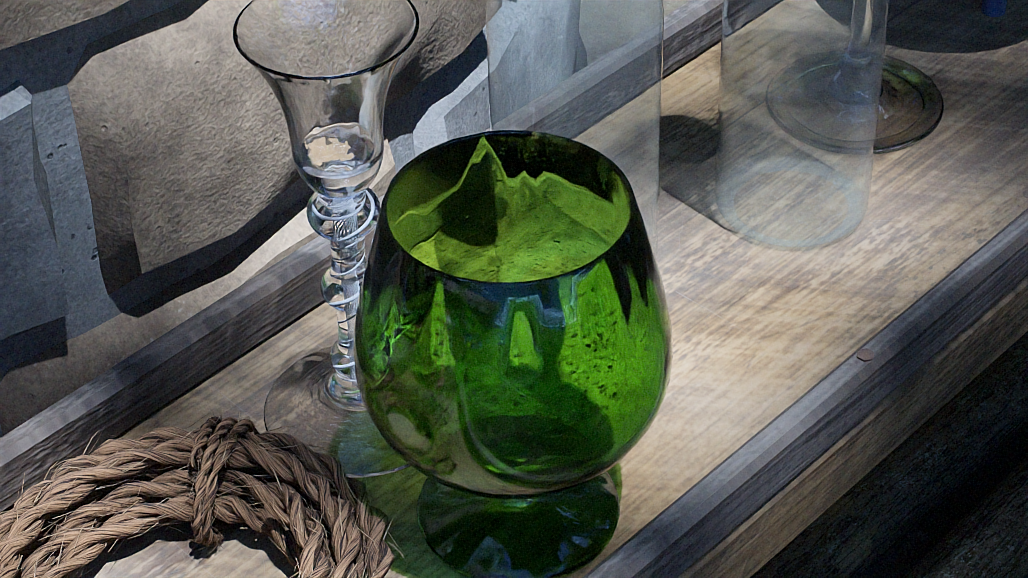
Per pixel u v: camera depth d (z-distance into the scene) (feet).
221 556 2.435
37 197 2.596
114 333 2.817
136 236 2.722
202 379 2.652
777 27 3.248
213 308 2.643
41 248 2.633
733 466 2.412
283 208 2.980
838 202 2.913
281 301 2.701
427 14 3.048
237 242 2.930
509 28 3.377
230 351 2.669
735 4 3.200
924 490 4.290
